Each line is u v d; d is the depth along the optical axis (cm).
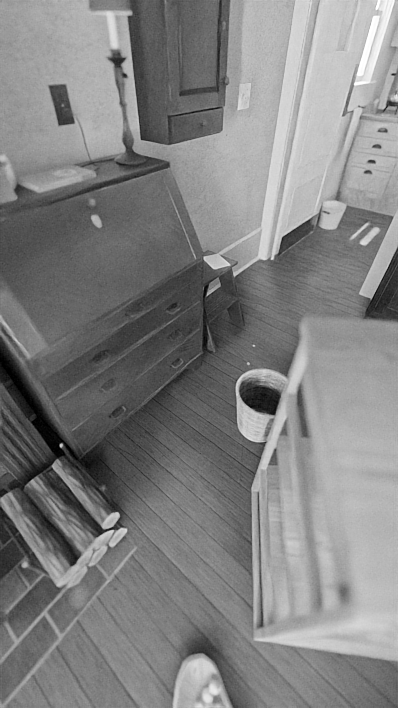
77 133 116.4
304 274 264.7
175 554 117.6
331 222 325.4
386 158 328.5
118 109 124.3
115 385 123.7
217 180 192.8
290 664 96.6
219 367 187.0
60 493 112.6
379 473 41.1
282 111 207.4
